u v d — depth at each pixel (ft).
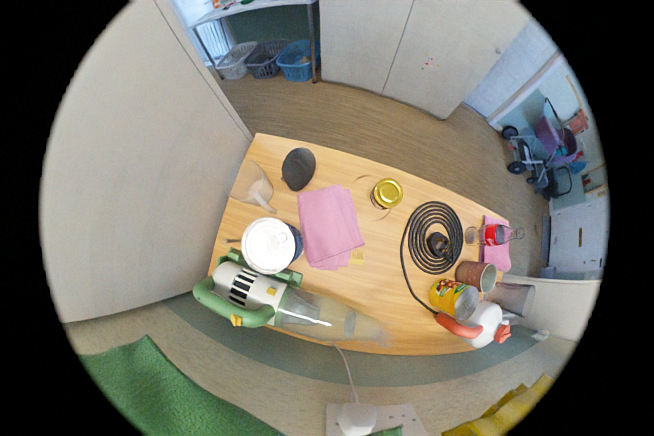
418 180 1.247
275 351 0.842
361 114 4.494
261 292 0.843
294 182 1.108
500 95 3.212
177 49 0.353
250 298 0.815
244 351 0.733
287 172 1.092
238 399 0.379
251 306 0.805
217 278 0.836
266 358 0.746
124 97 0.244
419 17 1.620
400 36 2.319
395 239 1.180
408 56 2.784
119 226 0.401
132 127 0.355
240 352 0.710
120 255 0.407
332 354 0.968
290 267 1.157
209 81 0.678
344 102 4.567
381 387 0.650
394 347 1.045
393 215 1.207
